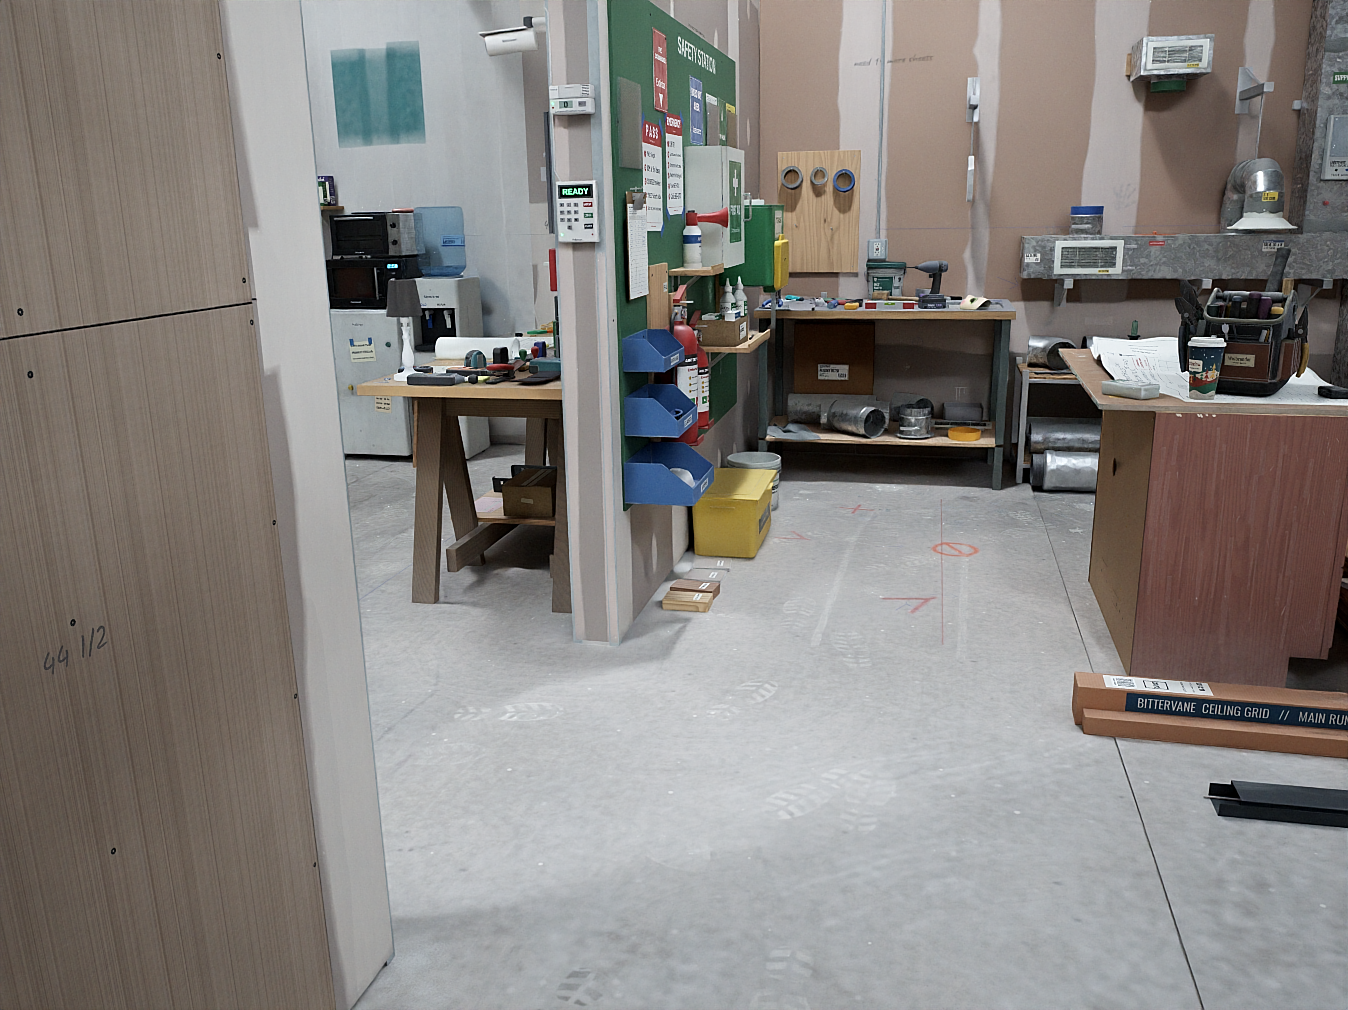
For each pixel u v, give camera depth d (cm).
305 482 166.5
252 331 151.9
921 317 508.8
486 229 617.1
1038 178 543.9
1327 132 483.0
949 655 332.5
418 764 272.7
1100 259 544.0
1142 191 534.4
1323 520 286.1
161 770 137.2
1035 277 529.7
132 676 131.4
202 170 140.0
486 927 209.6
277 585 160.5
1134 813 244.1
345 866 183.0
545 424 489.2
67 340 119.2
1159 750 272.0
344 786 181.6
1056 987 190.2
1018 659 328.5
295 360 162.4
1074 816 243.5
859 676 318.9
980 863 226.9
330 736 176.7
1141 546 301.8
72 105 118.3
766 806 250.5
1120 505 337.2
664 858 231.1
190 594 141.3
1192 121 521.5
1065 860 227.2
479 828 243.7
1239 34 507.5
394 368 593.1
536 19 305.9
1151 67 491.2
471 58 594.1
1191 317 305.2
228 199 145.4
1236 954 197.3
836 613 368.8
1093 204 541.0
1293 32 502.2
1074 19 522.0
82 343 121.3
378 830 193.7
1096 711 282.7
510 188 607.8
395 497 532.3
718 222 388.2
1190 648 302.8
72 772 122.5
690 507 441.1
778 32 554.5
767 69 560.4
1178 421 288.2
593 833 240.9
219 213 143.7
